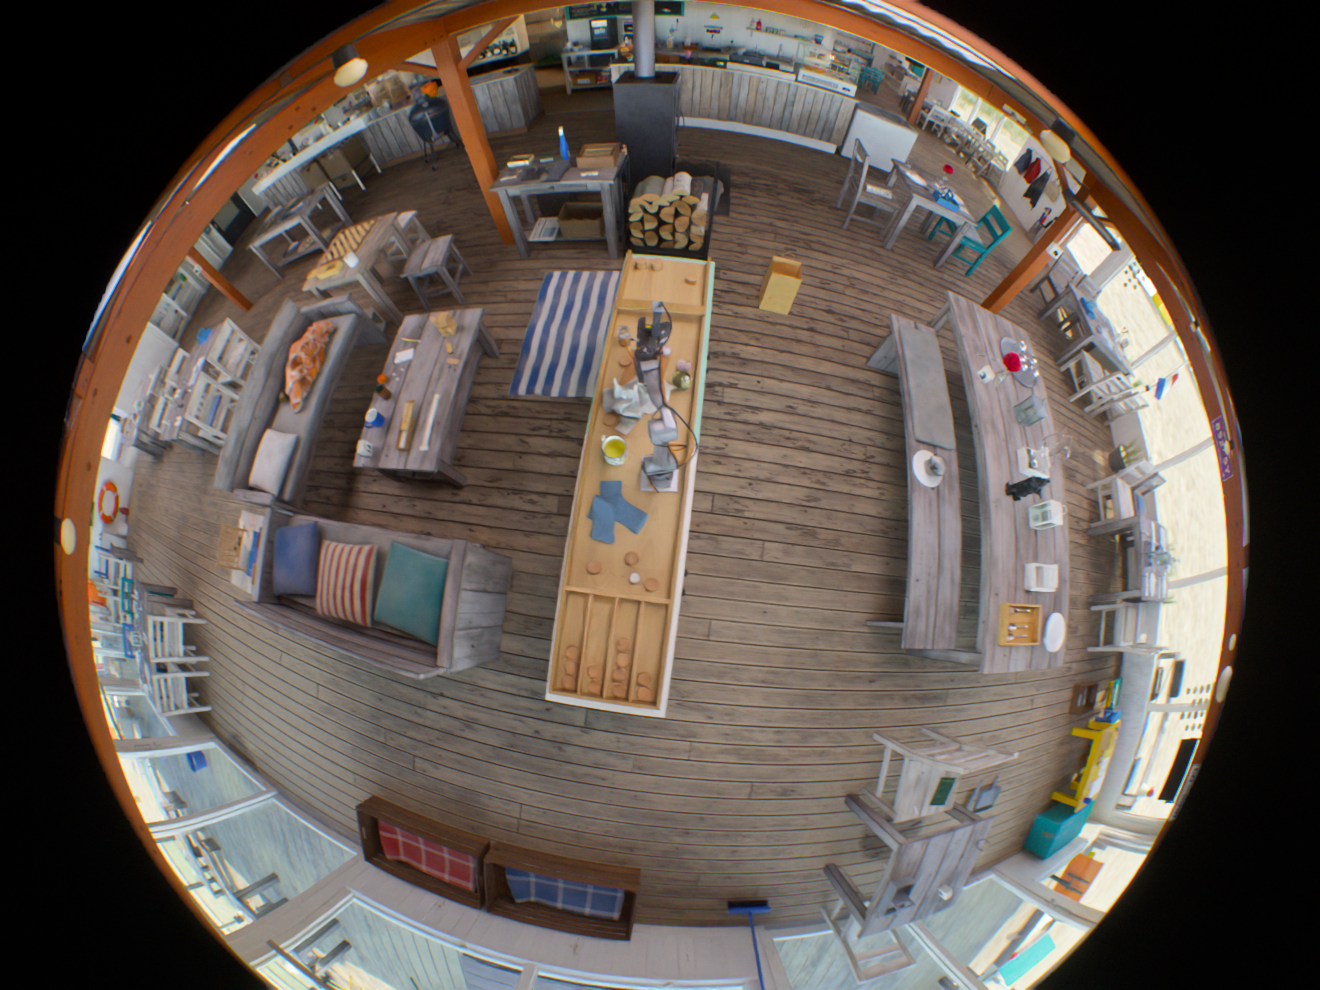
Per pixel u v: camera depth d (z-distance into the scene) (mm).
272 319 2735
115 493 1969
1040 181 1993
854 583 2244
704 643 2199
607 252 2662
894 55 3190
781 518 2311
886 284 2632
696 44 2450
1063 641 1414
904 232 2782
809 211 2781
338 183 2804
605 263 2640
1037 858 1498
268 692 2112
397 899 1481
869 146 2690
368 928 1712
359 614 1678
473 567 1773
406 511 2337
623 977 1291
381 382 1992
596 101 3283
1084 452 2406
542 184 1900
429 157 3143
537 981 1252
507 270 2656
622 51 2041
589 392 2439
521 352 2497
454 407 2105
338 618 1706
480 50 819
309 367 1946
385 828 1887
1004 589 1474
